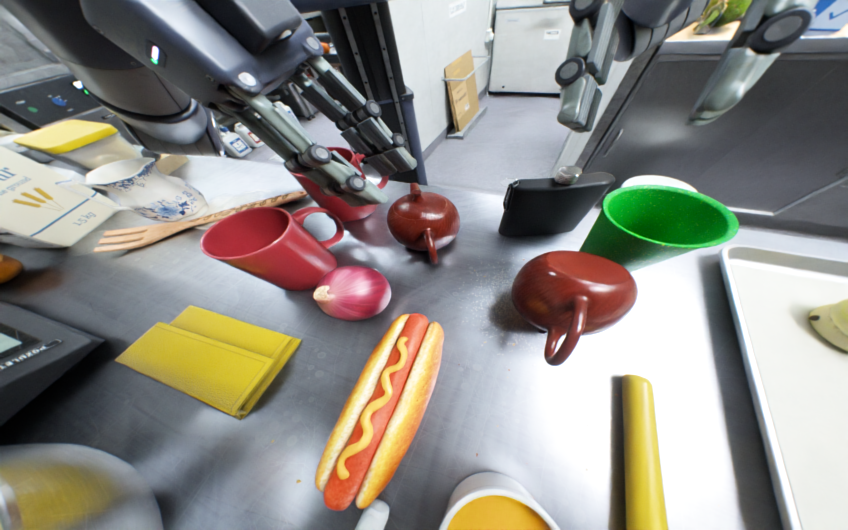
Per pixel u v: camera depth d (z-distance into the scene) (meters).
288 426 0.198
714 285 0.242
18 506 0.108
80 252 0.357
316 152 0.163
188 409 0.212
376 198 0.206
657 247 0.170
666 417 0.181
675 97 0.889
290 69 0.152
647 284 0.249
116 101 0.220
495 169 1.839
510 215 0.262
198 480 0.181
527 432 0.182
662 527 0.137
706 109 0.111
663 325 0.222
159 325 0.249
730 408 0.181
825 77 0.746
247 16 0.113
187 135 0.291
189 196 0.361
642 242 0.172
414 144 0.739
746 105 0.849
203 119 0.289
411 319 0.201
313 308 0.265
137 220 0.396
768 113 0.850
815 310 0.212
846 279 0.233
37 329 0.250
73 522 0.114
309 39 0.152
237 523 0.165
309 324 0.253
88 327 0.274
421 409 0.173
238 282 0.296
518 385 0.202
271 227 0.267
